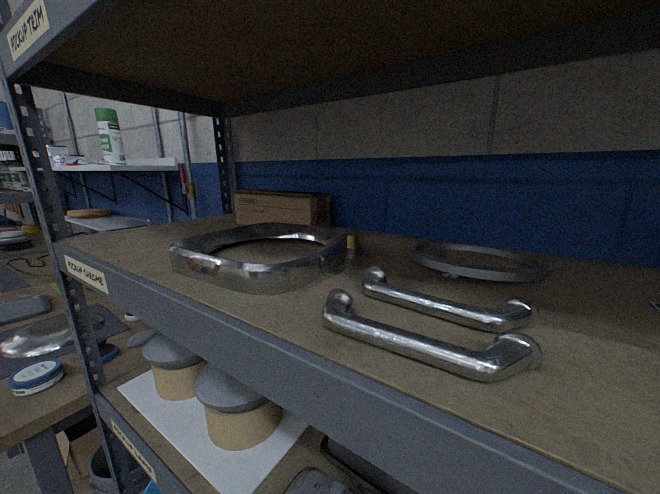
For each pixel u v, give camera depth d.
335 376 0.198
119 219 1.428
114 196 1.510
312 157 0.744
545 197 0.489
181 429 0.569
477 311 0.248
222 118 0.859
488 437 0.152
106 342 0.901
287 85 0.680
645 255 0.437
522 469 0.139
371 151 0.649
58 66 0.554
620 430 0.155
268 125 0.805
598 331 0.250
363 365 0.207
